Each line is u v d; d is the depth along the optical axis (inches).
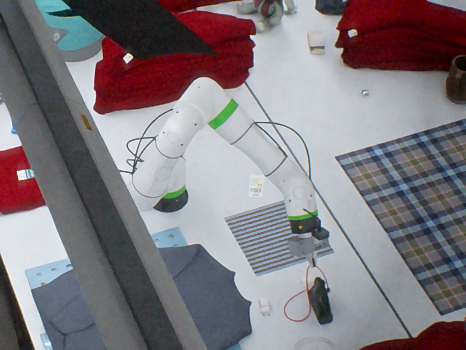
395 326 153.47
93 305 107.15
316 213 152.61
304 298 158.47
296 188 151.35
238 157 180.15
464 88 182.78
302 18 205.17
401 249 163.49
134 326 102.65
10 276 165.56
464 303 155.18
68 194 115.90
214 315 156.48
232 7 208.98
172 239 167.91
